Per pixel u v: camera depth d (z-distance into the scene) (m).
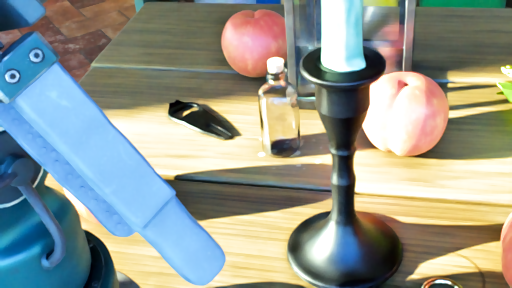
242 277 0.541
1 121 0.281
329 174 0.645
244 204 0.617
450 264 0.536
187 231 0.240
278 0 2.721
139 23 0.973
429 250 0.551
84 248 0.400
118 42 0.925
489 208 0.587
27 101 0.203
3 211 0.343
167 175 0.666
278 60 0.631
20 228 0.358
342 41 0.434
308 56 0.467
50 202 0.371
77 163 0.214
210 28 0.941
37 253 0.358
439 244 0.555
